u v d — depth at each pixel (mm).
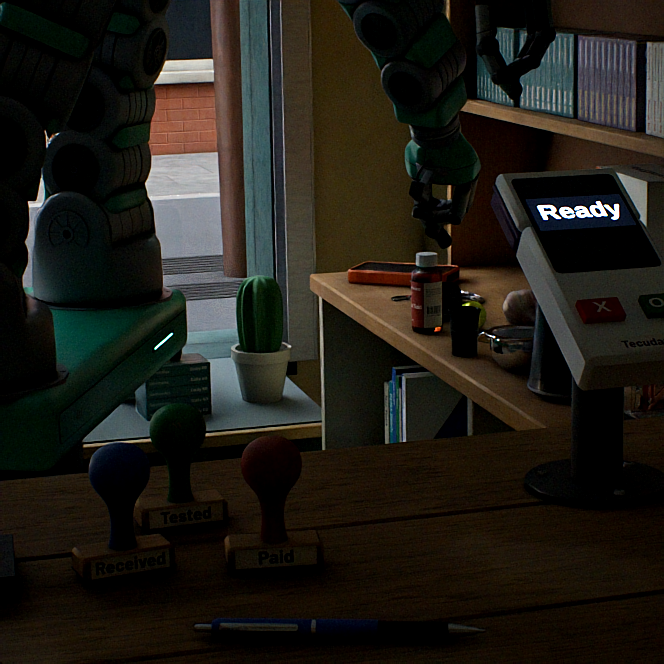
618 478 1046
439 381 2495
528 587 890
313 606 870
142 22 2021
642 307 993
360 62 3166
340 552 949
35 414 1657
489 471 1091
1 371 1659
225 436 2689
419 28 1914
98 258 2053
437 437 2508
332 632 820
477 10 1818
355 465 1110
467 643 818
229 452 2708
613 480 1043
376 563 930
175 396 2772
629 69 2066
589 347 963
